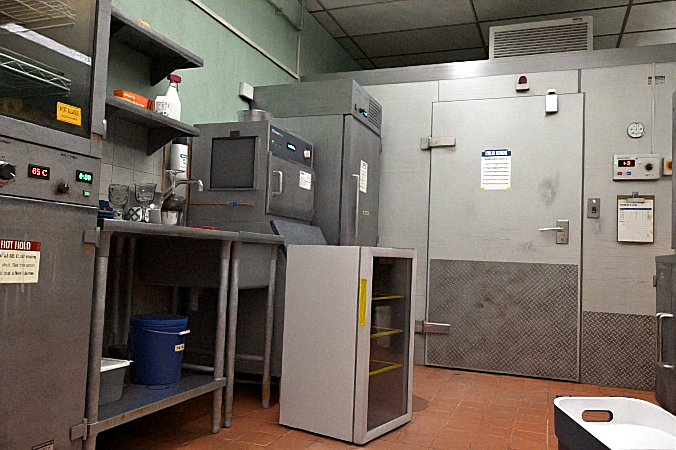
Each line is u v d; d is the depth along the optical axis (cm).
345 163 372.5
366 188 404.6
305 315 258.6
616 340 382.6
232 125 323.9
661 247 376.9
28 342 150.1
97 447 226.5
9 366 145.0
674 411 239.1
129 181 290.4
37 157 152.0
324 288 253.7
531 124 408.9
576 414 120.7
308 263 259.7
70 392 163.5
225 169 322.2
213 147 326.1
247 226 313.5
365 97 399.9
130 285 283.3
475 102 424.6
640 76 388.4
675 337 239.9
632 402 122.1
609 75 395.5
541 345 396.2
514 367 401.6
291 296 263.8
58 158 158.5
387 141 451.2
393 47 571.8
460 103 428.6
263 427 260.8
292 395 259.5
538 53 437.4
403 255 269.6
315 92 383.7
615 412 121.8
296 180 345.8
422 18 500.7
